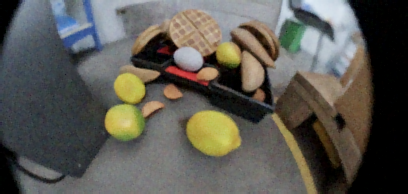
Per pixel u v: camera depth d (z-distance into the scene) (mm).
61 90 82
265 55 238
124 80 221
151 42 372
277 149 170
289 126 194
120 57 498
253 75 168
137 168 156
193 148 190
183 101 277
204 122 153
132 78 233
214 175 151
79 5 439
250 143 191
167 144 195
